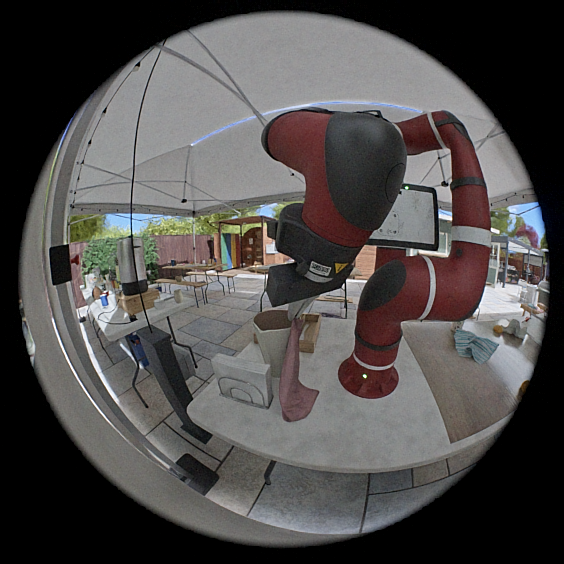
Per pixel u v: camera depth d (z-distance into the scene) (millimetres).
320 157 117
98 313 738
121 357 1222
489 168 729
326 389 409
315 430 278
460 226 198
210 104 1011
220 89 786
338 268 184
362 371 388
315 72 672
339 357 555
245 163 2757
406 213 305
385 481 314
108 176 1423
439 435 150
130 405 706
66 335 187
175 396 577
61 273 131
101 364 967
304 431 278
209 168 2872
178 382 600
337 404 349
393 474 339
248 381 344
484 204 135
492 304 2020
